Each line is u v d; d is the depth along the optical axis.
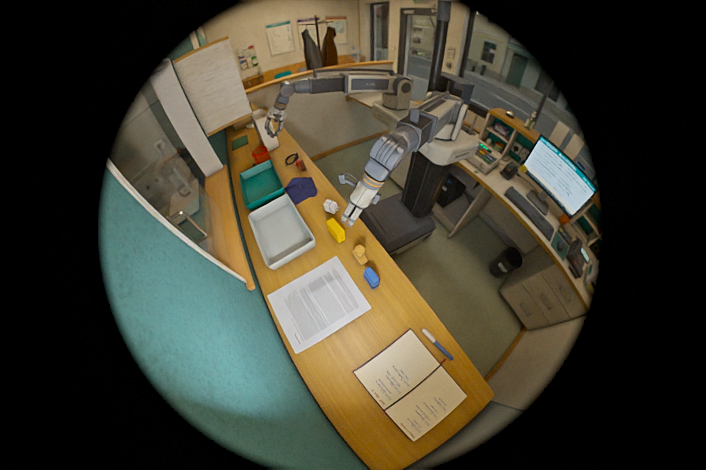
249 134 1.204
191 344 0.169
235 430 0.122
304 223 0.662
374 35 2.902
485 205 1.652
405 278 0.585
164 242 0.213
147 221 0.184
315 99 1.755
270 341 0.419
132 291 0.113
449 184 1.480
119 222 0.122
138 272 0.135
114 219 0.114
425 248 1.616
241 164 0.984
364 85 0.709
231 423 0.128
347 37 2.901
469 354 1.086
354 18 2.547
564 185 0.681
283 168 0.922
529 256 1.260
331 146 2.375
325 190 0.813
